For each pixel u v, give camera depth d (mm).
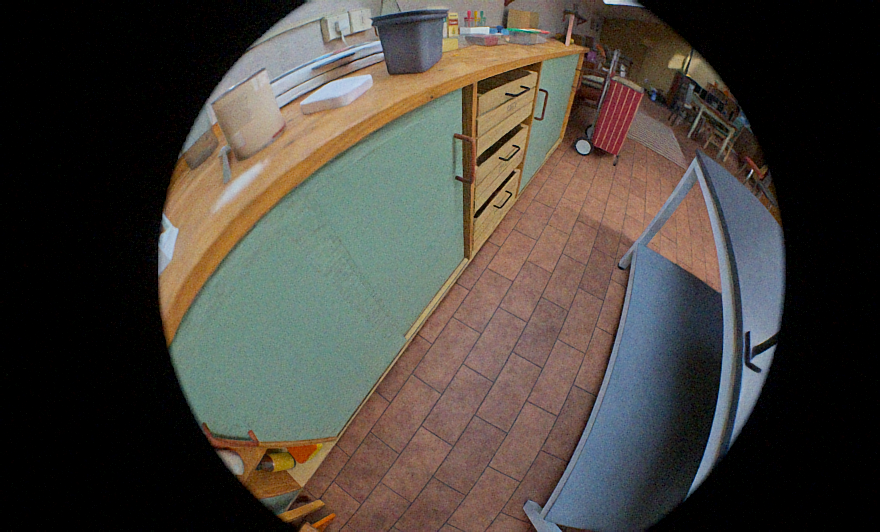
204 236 164
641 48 3169
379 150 393
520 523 589
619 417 620
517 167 1164
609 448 568
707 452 180
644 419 605
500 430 806
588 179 1618
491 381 910
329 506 569
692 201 1623
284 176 218
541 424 814
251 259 244
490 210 1035
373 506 606
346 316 497
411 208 575
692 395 623
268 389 338
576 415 827
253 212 200
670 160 1983
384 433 780
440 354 962
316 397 499
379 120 298
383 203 477
